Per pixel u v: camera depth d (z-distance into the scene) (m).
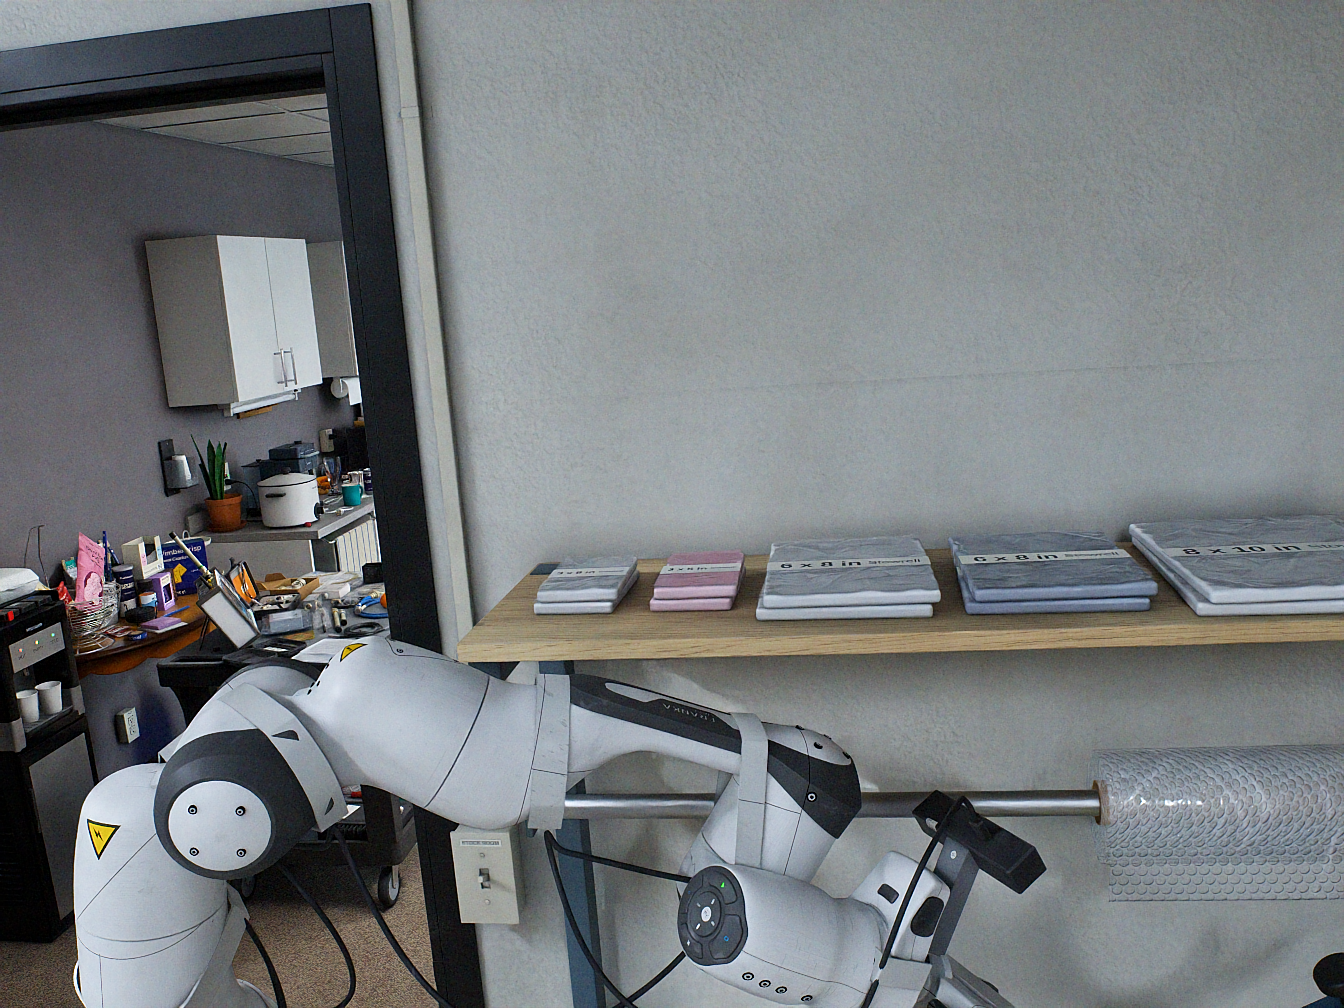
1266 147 1.093
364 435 6.013
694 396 1.218
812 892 0.831
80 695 3.532
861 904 0.863
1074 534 1.129
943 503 1.205
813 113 1.144
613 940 1.364
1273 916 1.247
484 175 1.201
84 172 4.227
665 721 0.858
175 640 3.952
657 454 1.237
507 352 1.236
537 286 1.218
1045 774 1.249
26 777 3.276
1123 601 0.949
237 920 0.894
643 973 1.367
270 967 0.932
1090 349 1.153
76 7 1.224
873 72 1.129
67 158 4.131
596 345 1.222
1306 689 1.192
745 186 1.168
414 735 0.808
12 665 3.243
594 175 1.186
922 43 1.117
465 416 1.257
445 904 1.379
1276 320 1.123
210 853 0.752
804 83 1.140
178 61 1.216
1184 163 1.106
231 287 4.651
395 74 1.193
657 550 1.258
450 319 1.238
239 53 1.205
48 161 4.027
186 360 4.673
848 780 0.883
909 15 1.113
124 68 1.225
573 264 1.208
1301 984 1.258
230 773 0.751
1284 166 1.094
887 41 1.121
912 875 0.869
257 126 4.778
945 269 1.157
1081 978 1.292
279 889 3.616
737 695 1.279
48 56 1.234
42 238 3.985
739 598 1.077
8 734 3.240
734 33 1.139
